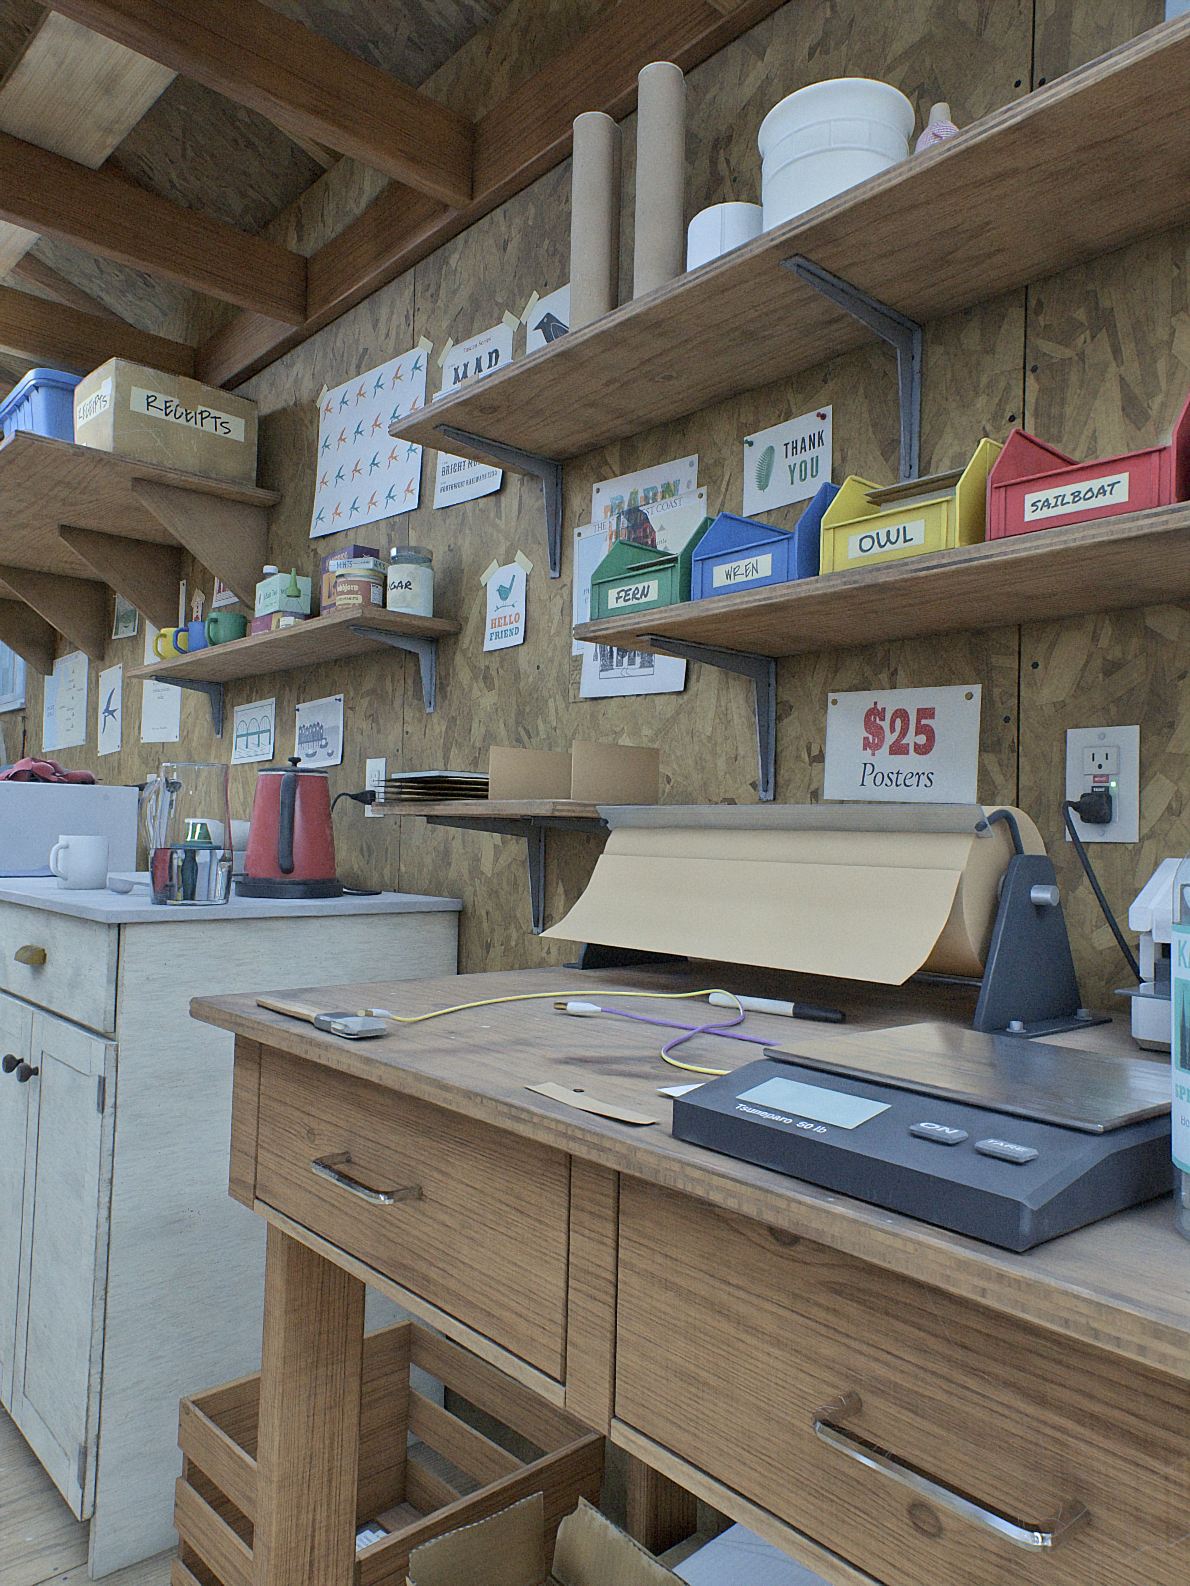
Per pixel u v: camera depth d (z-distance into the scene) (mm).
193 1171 1597
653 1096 667
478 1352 712
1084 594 1019
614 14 1641
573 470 1730
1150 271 1082
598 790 1415
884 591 1022
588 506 1699
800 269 1135
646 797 1476
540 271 1814
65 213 2046
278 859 1829
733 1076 595
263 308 2305
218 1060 1622
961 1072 564
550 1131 620
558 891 1717
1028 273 1150
